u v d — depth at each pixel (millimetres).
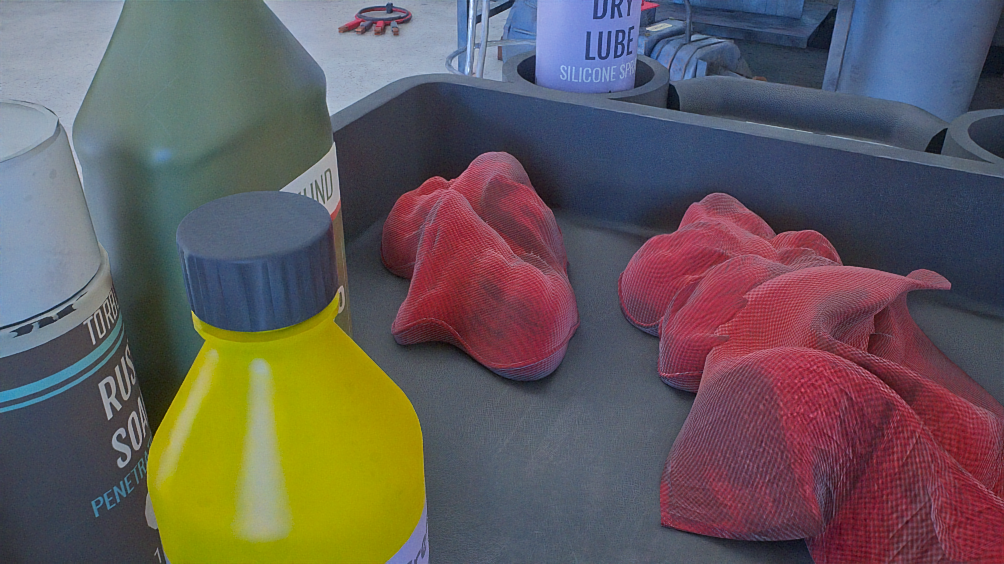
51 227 242
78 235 254
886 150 477
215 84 288
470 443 387
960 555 286
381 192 553
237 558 201
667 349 417
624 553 336
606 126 533
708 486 350
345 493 203
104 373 270
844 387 323
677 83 599
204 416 201
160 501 207
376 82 3141
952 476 291
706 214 476
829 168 487
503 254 446
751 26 3051
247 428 198
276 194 206
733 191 517
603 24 552
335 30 3689
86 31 3637
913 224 481
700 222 455
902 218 482
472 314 434
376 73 3224
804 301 381
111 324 271
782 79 3217
